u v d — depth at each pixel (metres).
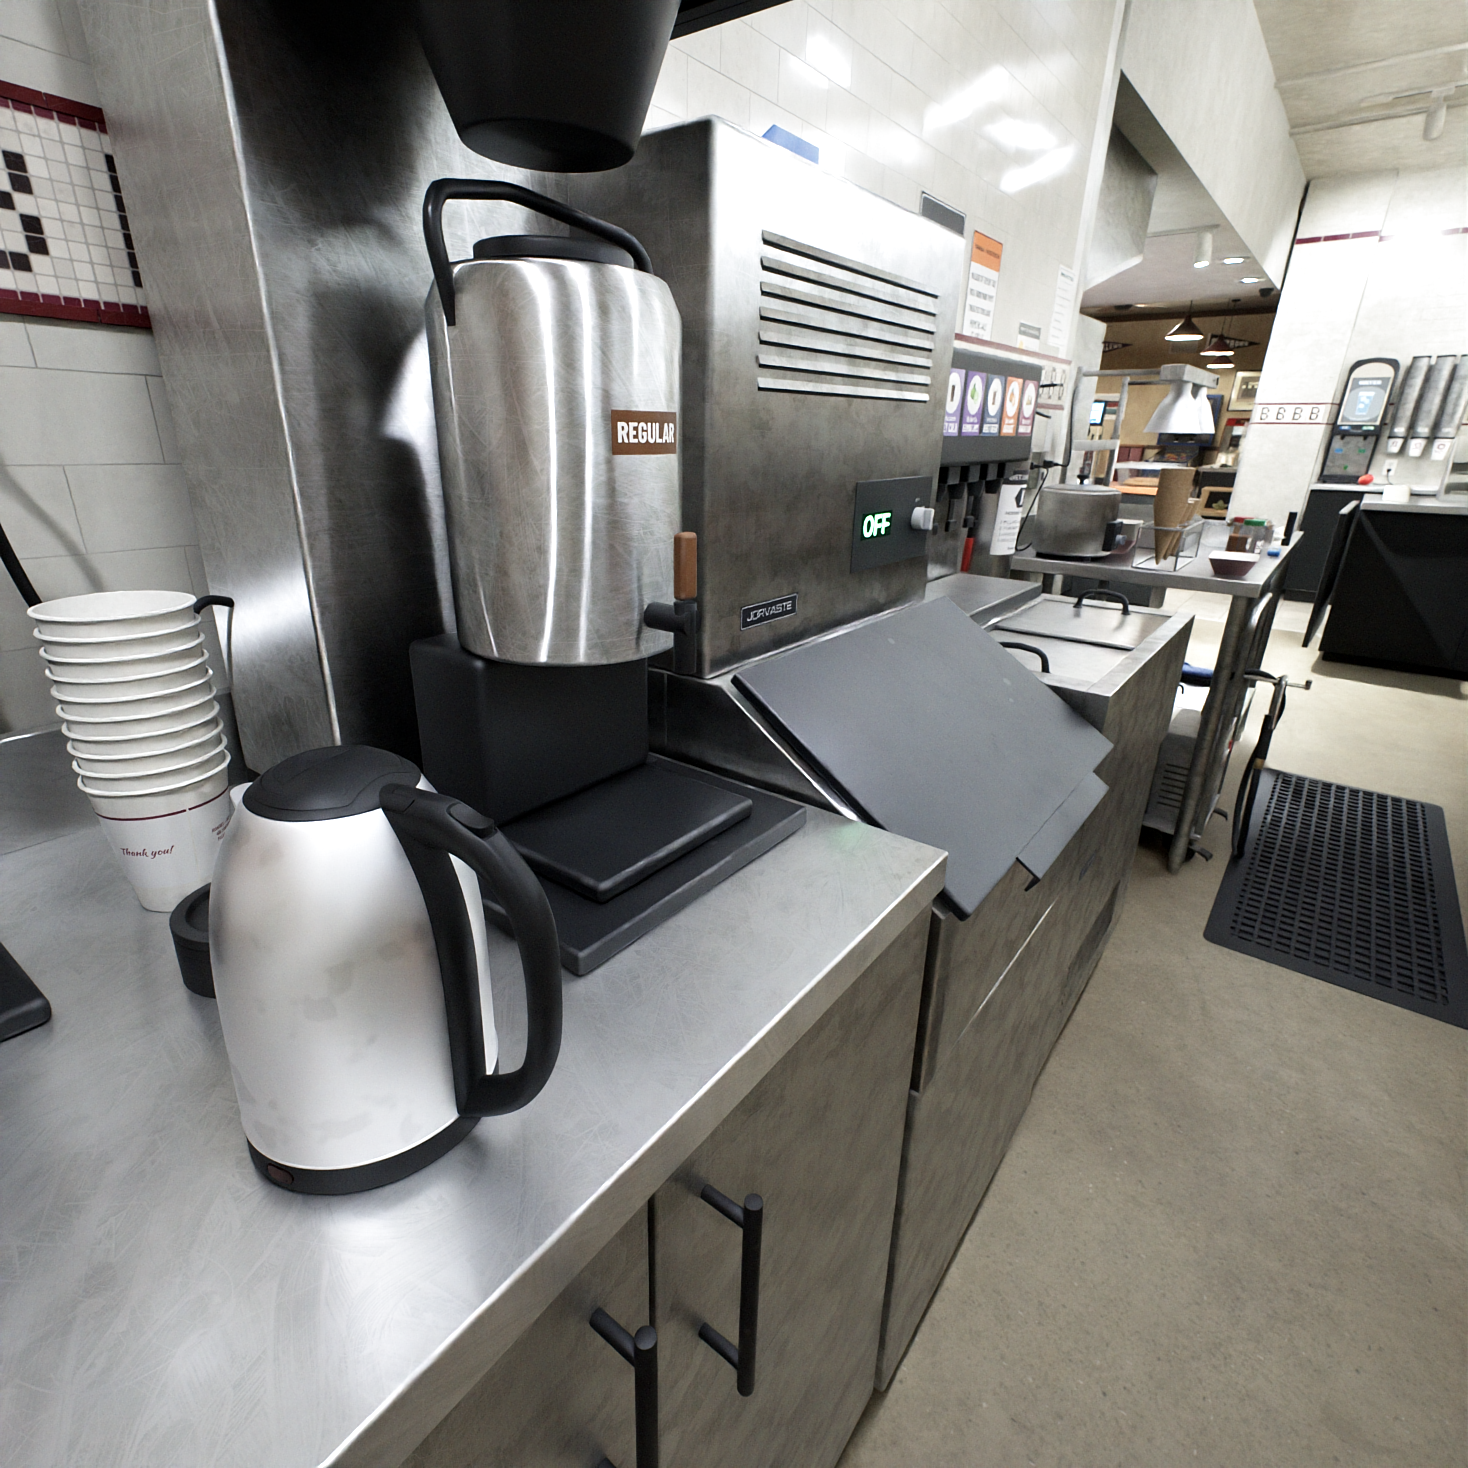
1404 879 2.479
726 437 0.819
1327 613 6.136
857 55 1.461
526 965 0.376
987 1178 1.286
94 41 0.616
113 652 0.547
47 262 0.670
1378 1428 1.125
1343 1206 1.434
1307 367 6.335
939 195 1.810
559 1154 0.430
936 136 1.742
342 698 0.692
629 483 0.584
